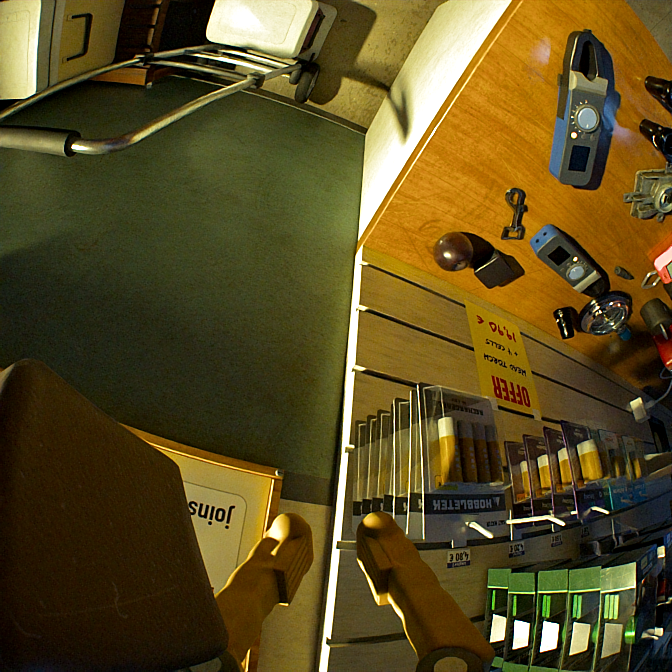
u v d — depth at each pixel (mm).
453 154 364
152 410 267
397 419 246
